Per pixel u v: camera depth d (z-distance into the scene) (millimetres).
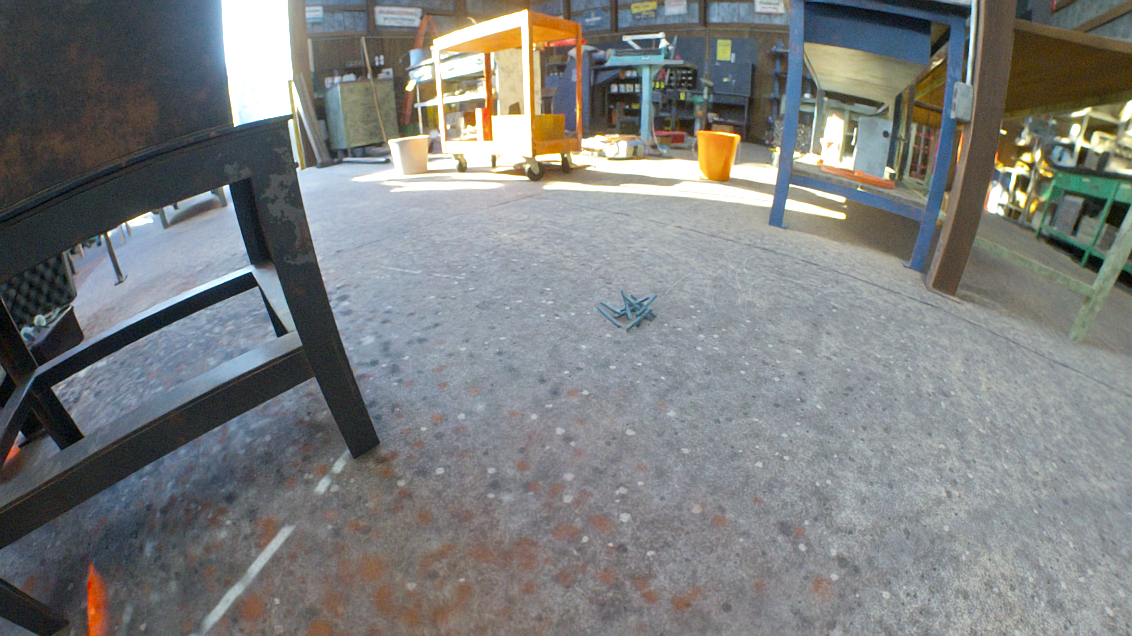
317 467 379
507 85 2895
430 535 317
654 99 5752
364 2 5865
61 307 564
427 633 235
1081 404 272
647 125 3425
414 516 334
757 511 316
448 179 2050
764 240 1035
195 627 190
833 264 877
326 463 386
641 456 394
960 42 473
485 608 257
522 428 439
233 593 232
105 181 146
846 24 738
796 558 263
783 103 4081
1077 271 1067
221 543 275
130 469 201
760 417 428
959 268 656
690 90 6753
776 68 5489
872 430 378
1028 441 268
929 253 1025
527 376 524
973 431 325
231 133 208
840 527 278
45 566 162
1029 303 654
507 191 1646
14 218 96
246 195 482
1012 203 2805
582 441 418
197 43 173
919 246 824
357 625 233
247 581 247
